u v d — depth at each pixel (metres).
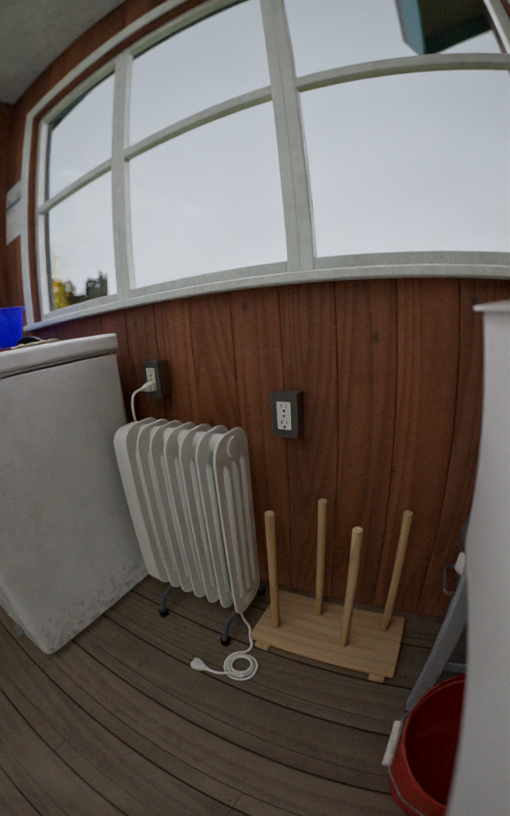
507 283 0.519
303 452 0.842
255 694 0.627
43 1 0.491
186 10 0.609
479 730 0.127
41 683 0.593
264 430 0.878
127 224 0.972
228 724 0.546
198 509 0.772
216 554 0.774
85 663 0.689
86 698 0.579
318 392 0.780
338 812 0.316
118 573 0.922
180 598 0.971
